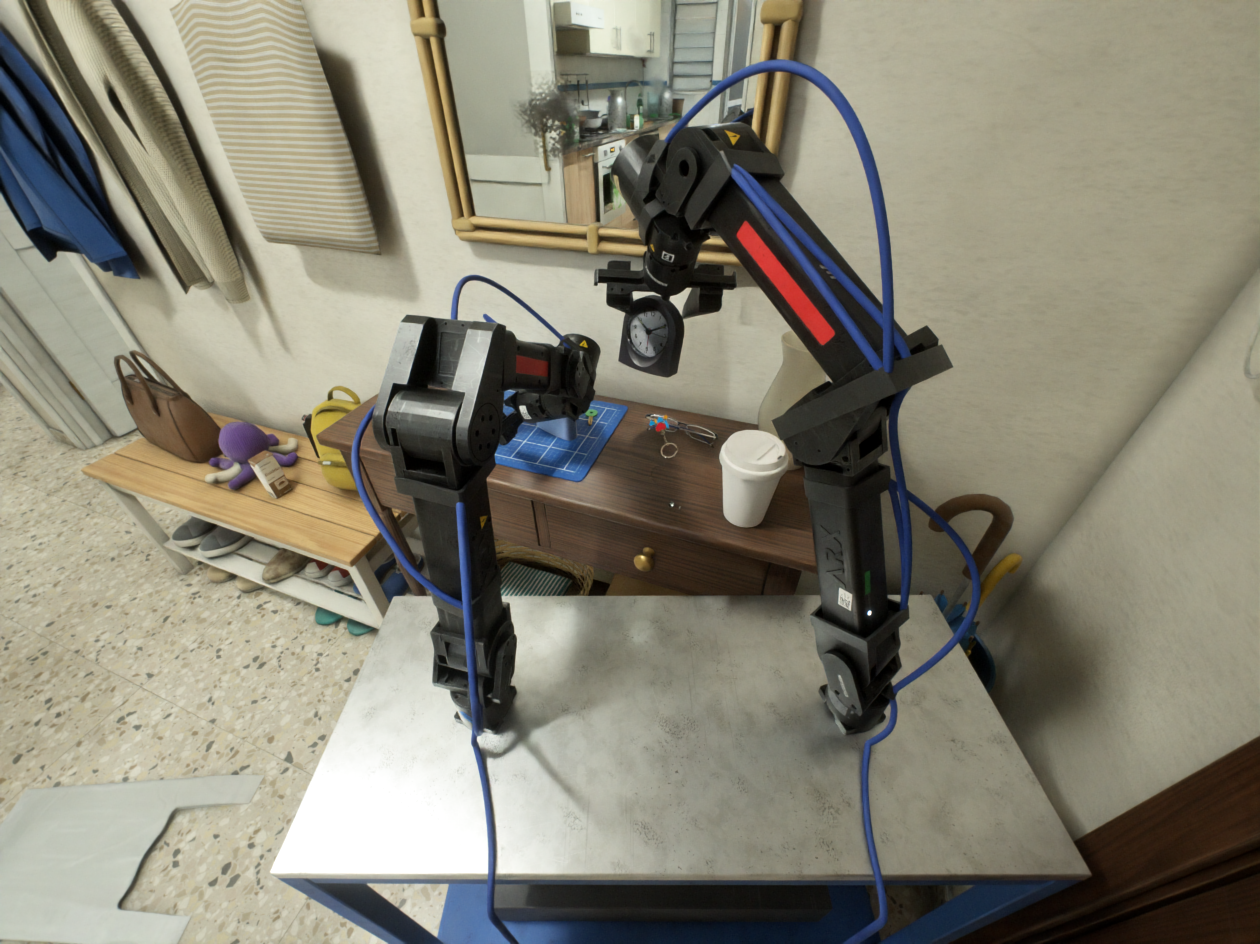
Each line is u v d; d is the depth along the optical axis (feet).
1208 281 1.979
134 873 3.358
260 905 3.259
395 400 1.288
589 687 1.984
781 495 2.519
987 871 1.514
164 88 3.178
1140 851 1.816
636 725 1.867
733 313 2.736
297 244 3.297
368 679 2.019
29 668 4.592
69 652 4.718
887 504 3.100
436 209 3.002
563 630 2.189
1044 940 2.250
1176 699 1.859
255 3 2.439
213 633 4.867
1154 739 1.915
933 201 2.140
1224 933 1.534
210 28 2.569
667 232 1.571
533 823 1.625
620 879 1.542
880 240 1.002
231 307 4.232
